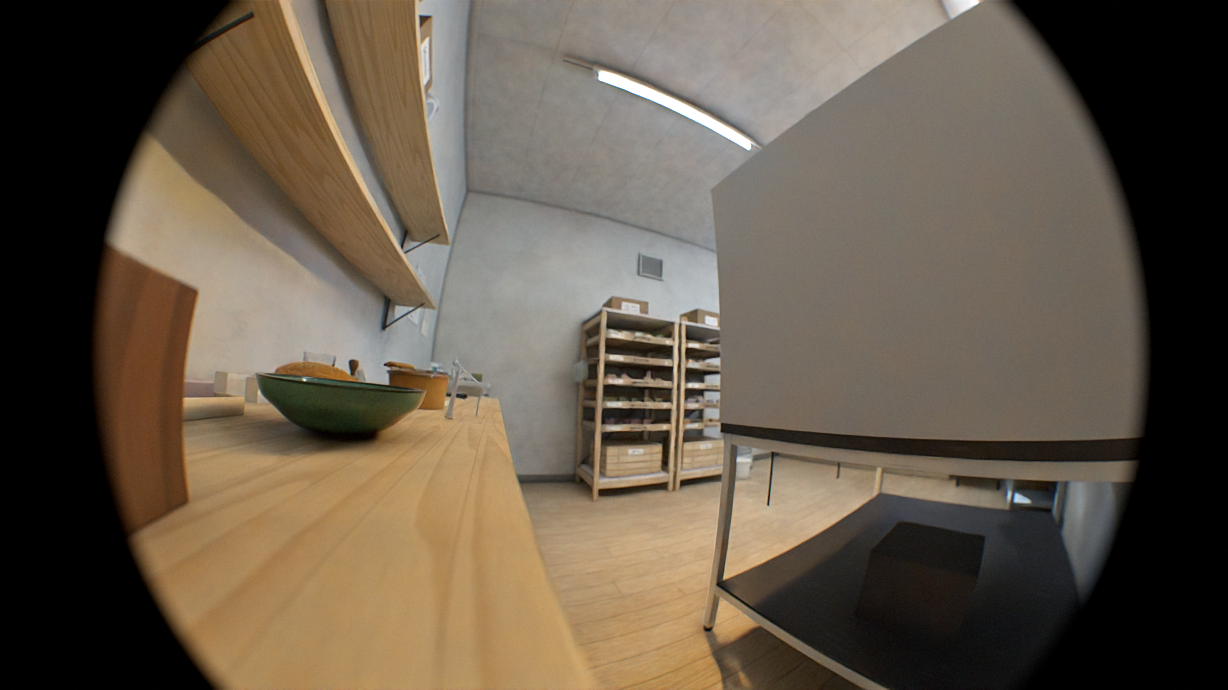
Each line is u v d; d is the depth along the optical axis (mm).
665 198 2587
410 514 100
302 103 181
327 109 217
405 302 1170
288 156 255
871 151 419
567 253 2764
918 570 364
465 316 2323
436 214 1061
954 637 216
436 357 2189
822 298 567
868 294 464
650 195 2557
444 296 2260
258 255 316
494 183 2343
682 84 1348
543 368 2558
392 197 894
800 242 622
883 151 393
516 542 96
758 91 1300
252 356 336
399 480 135
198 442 70
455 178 1864
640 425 2294
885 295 430
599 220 2947
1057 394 141
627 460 2269
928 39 207
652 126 1726
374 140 594
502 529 105
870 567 473
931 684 165
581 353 2687
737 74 1211
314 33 195
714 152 1920
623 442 2477
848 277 506
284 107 170
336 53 287
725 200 888
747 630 697
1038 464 156
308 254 492
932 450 324
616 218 2985
